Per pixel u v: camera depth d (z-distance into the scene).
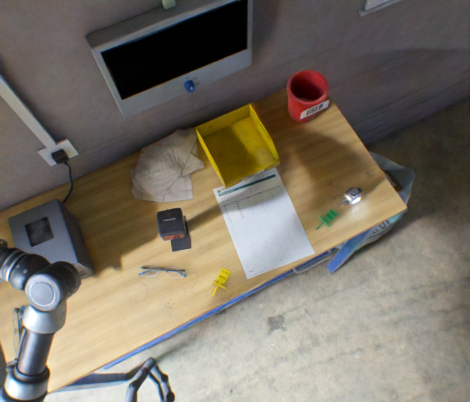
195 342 2.014
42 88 0.960
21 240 1.093
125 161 1.339
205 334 2.028
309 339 2.019
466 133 2.430
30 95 0.961
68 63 0.935
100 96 1.069
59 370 1.114
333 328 2.037
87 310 1.171
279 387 1.942
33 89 0.951
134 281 1.200
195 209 1.280
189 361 1.984
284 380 1.953
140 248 1.235
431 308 2.071
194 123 1.375
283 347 2.006
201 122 1.390
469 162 2.362
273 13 1.107
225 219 1.267
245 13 0.993
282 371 1.967
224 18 0.975
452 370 1.968
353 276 2.129
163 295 1.186
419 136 2.423
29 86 0.938
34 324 0.763
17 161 1.131
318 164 1.335
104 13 0.870
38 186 1.270
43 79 0.940
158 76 1.036
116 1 0.859
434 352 1.997
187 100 1.252
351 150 1.353
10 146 1.070
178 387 1.943
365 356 1.991
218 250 1.233
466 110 2.487
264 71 1.311
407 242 2.193
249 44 1.096
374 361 1.983
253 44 1.176
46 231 1.101
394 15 1.387
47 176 1.249
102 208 1.281
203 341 2.016
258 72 1.301
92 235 1.250
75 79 0.983
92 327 1.154
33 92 0.958
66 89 0.996
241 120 1.389
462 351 1.998
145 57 0.963
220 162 1.332
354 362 1.981
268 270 1.210
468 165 2.355
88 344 1.138
